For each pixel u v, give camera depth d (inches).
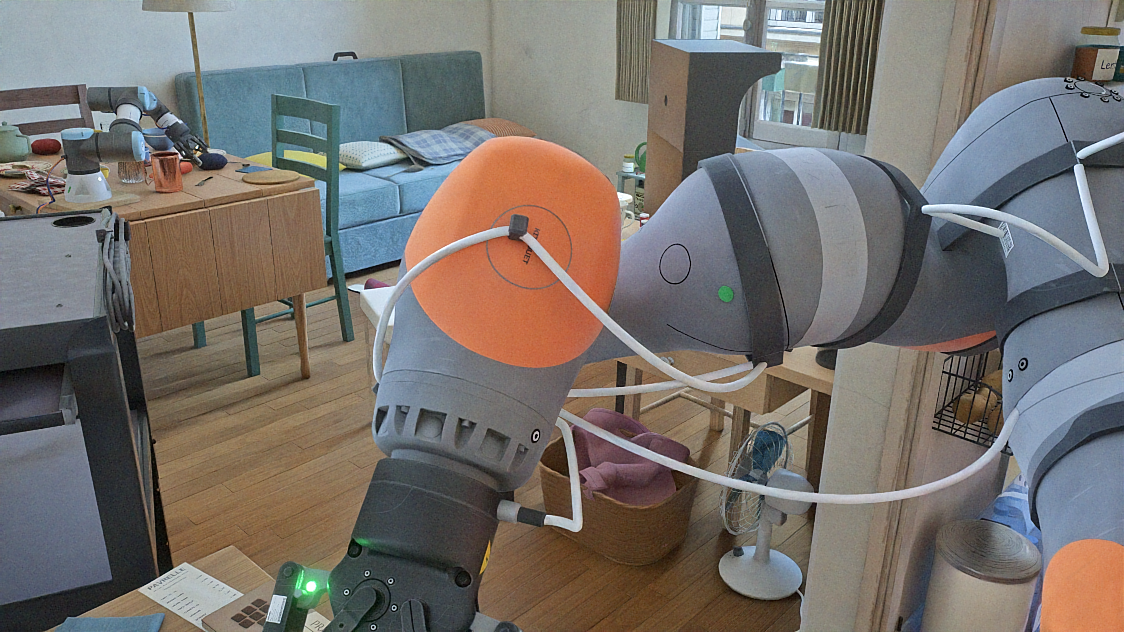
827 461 67.19
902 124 56.97
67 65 162.95
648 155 168.51
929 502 74.96
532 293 19.78
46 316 44.89
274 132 144.41
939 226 26.49
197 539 97.26
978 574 70.60
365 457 113.57
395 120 206.72
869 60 160.79
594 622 86.14
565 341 20.26
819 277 22.19
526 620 86.25
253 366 134.17
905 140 57.11
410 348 19.84
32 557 51.51
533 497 105.81
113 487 47.14
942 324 26.09
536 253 19.65
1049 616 18.53
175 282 112.18
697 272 23.19
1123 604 16.67
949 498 79.06
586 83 215.39
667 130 155.11
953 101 53.92
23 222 59.96
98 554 51.85
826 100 169.43
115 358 45.04
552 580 91.82
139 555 48.98
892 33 55.95
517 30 226.12
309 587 19.55
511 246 19.86
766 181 22.46
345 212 168.09
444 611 18.70
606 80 211.06
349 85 196.30
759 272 21.97
